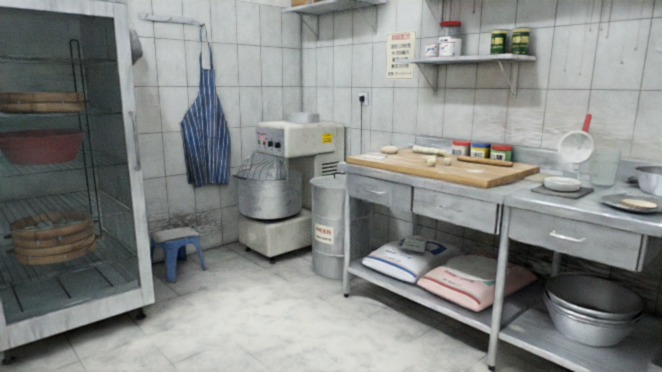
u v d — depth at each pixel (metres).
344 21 3.146
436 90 2.667
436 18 2.591
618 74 1.953
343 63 3.217
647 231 1.349
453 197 1.866
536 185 1.846
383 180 2.148
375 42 2.963
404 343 2.087
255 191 2.887
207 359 1.958
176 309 2.394
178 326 2.221
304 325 2.240
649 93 1.879
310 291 2.616
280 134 2.917
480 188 1.785
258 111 3.366
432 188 1.925
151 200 2.921
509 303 2.071
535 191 1.719
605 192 1.730
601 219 1.441
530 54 2.224
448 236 2.764
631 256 1.402
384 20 2.878
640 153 1.937
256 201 2.901
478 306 1.941
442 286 2.092
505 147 2.253
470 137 2.545
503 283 1.785
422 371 1.882
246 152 3.358
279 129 2.920
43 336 1.918
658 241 1.523
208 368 1.896
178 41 2.858
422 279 2.185
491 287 2.027
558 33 2.111
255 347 2.048
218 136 3.086
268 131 3.016
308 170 3.204
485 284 2.032
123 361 1.938
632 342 1.755
